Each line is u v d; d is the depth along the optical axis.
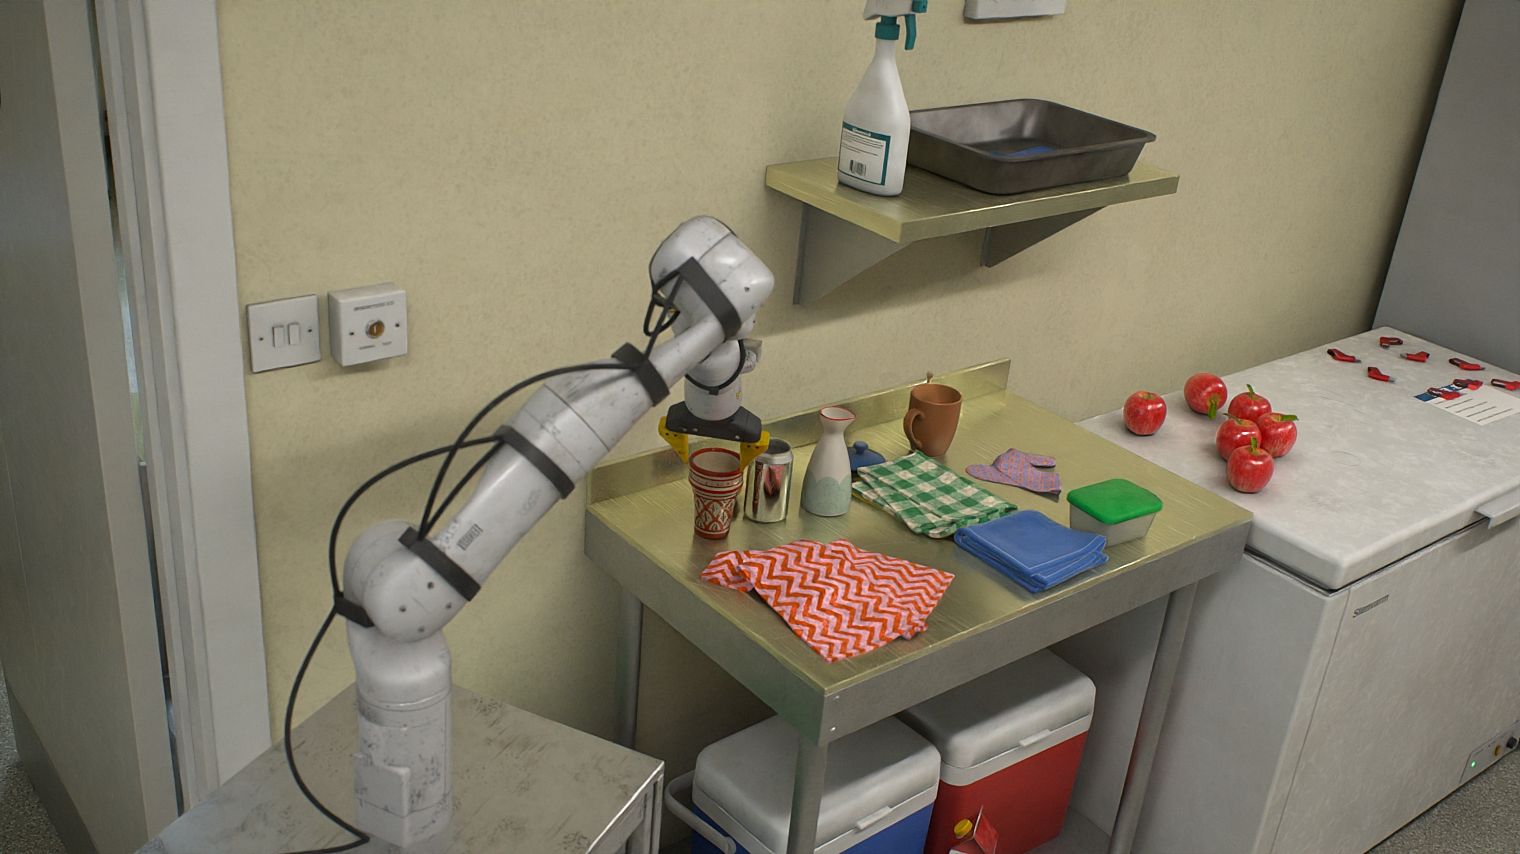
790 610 1.931
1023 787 2.544
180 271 1.643
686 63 1.981
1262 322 3.206
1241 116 2.847
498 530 1.381
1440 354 3.178
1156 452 2.601
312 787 1.553
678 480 2.263
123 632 1.934
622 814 1.564
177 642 1.892
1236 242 3.013
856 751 2.343
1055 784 2.607
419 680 1.414
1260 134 2.913
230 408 1.745
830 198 2.043
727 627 1.947
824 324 2.347
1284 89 2.903
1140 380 2.992
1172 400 2.820
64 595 2.189
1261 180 2.980
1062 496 2.326
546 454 1.384
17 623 2.573
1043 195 2.119
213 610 1.838
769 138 2.124
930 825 2.486
